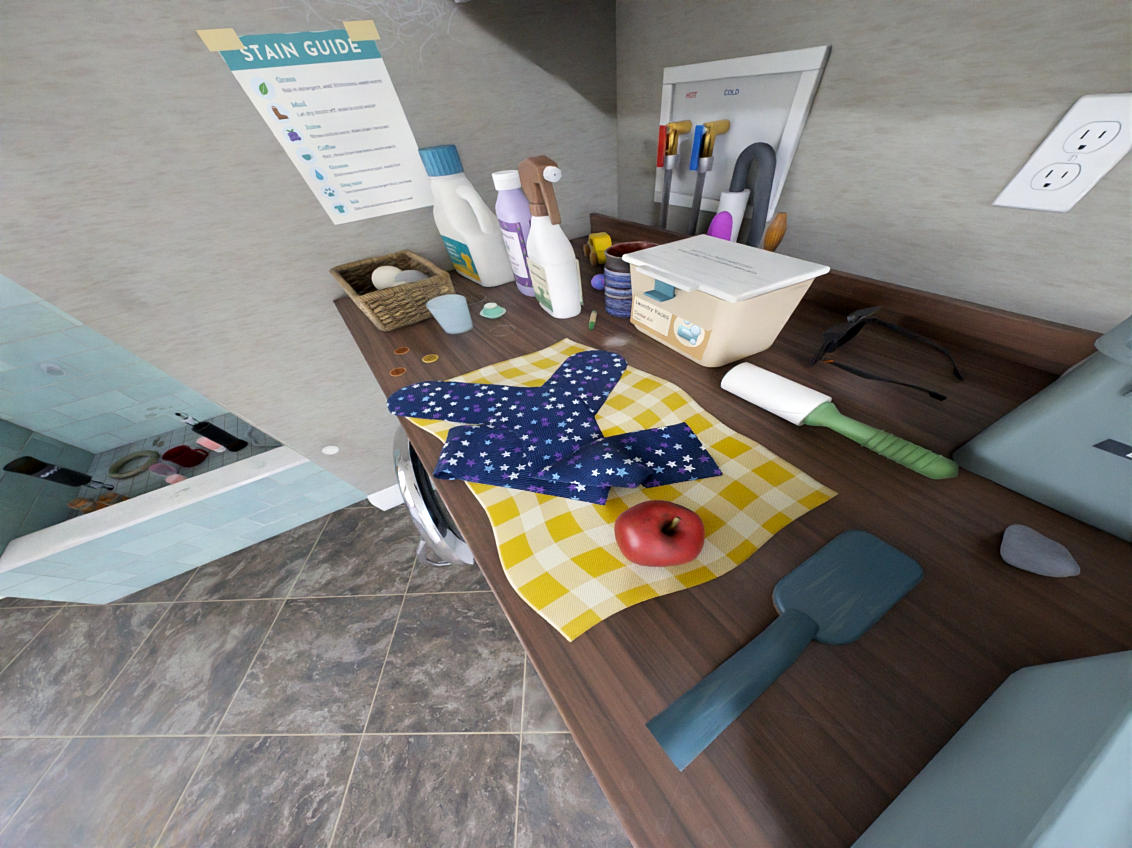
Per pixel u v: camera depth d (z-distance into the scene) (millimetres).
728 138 635
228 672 1077
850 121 500
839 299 564
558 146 786
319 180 645
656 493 351
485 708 958
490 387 497
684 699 207
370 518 1438
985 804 152
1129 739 125
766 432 397
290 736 952
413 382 531
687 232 827
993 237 457
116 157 525
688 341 476
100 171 528
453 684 1004
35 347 1153
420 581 1229
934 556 285
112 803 887
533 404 459
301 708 995
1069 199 393
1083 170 376
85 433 1399
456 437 408
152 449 1459
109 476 1335
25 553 1016
